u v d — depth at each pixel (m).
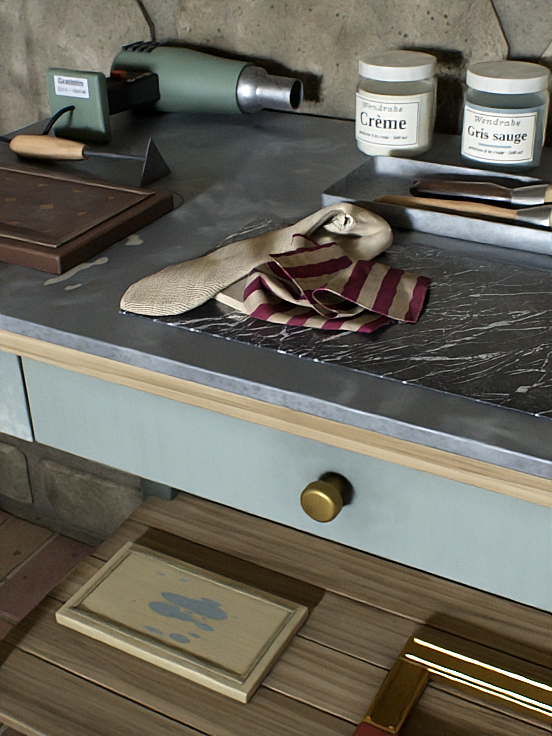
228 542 1.453
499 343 0.683
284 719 1.168
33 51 1.388
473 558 0.675
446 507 0.667
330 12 1.148
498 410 0.612
